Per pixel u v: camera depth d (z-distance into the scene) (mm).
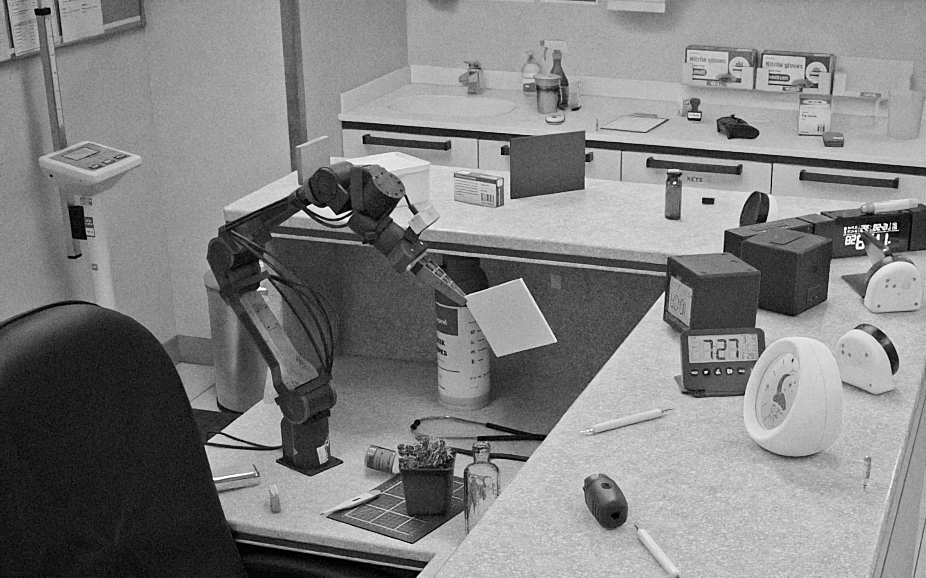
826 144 4663
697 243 2527
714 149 4685
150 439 2246
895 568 2358
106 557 2164
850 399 1907
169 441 2280
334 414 2846
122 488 2195
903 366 2017
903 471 2211
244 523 2434
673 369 1991
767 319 2181
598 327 2968
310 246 2940
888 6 4952
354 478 2592
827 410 1686
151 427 2246
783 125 4942
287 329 2892
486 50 5386
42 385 2044
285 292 2864
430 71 5461
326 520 2445
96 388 2144
